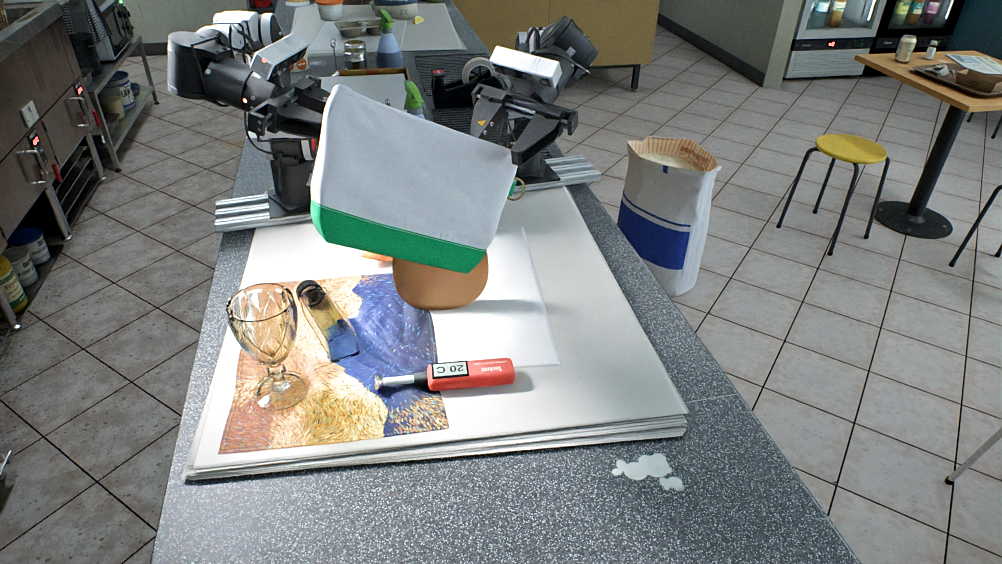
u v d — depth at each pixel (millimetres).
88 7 3260
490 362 985
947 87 2706
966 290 2792
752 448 917
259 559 764
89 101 3253
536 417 934
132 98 3979
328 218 762
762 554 782
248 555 767
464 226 843
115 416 2106
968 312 2662
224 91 827
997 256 3014
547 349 1055
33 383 2219
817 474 1975
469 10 4154
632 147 2618
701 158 2547
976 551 1764
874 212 3045
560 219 1401
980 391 2281
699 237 2568
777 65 4863
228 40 852
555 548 784
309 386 972
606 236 1381
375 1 2826
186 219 3147
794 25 4706
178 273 2775
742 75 5163
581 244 1320
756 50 4964
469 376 962
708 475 877
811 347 2462
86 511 1813
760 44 4907
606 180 3580
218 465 852
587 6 4304
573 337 1081
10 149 2446
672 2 6139
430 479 863
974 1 4989
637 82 4736
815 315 2625
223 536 787
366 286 1185
